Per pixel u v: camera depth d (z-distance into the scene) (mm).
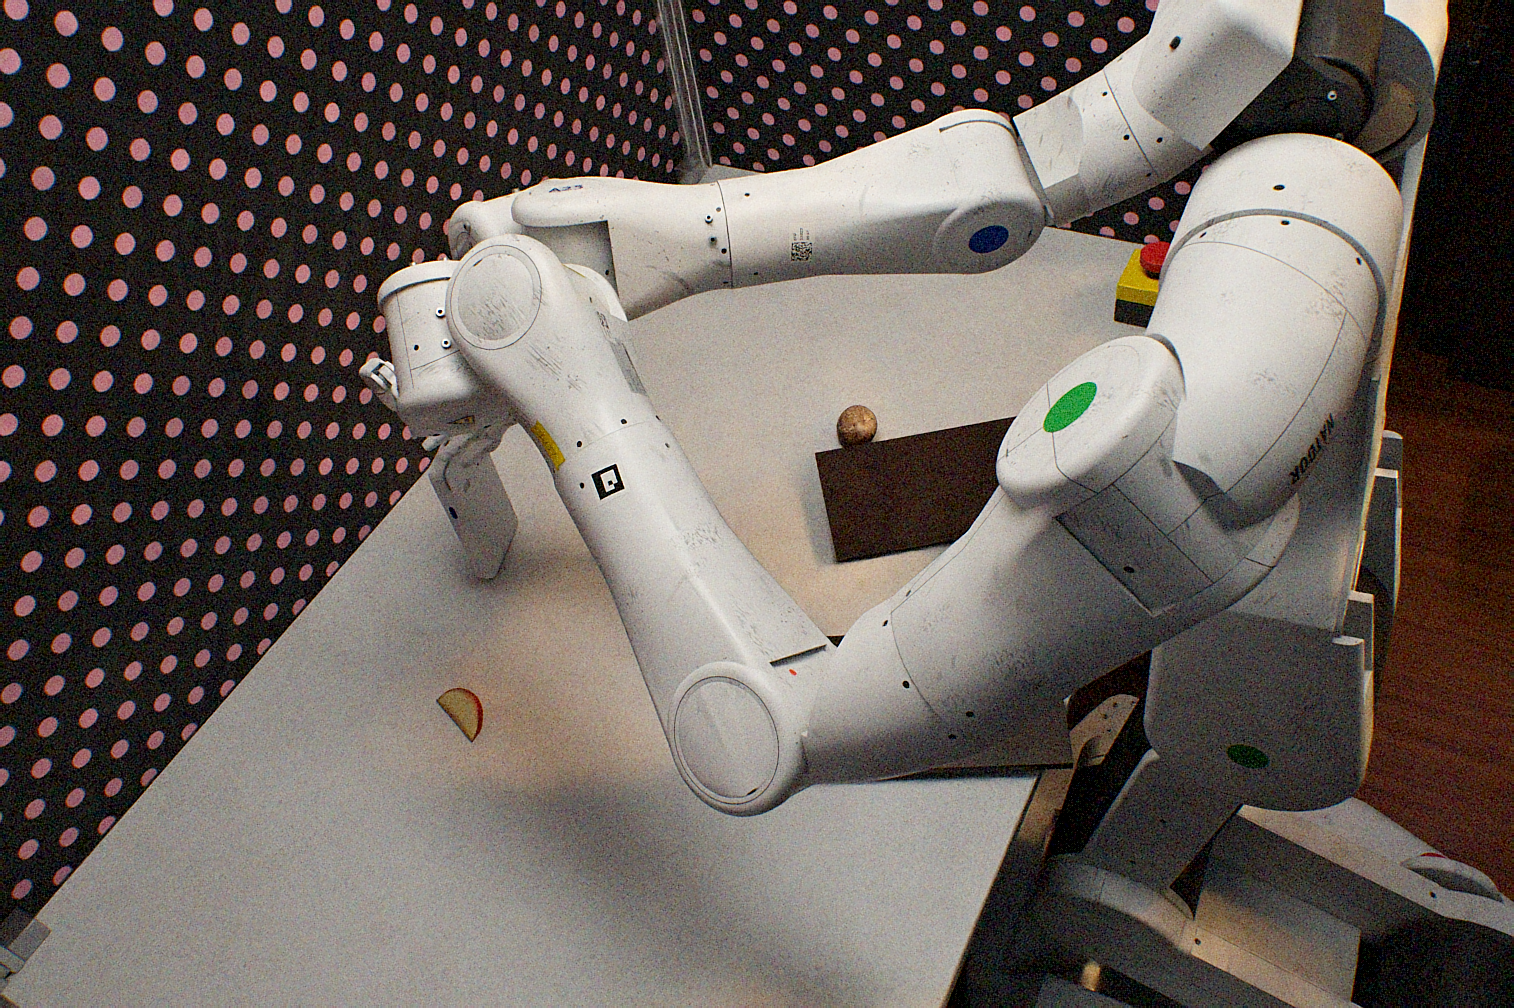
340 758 1151
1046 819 1527
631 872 1033
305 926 1043
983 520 589
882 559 1213
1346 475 742
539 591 1250
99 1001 1026
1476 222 2084
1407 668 1945
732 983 959
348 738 1164
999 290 1452
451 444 1112
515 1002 974
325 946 1029
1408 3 663
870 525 1220
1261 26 561
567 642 1202
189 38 988
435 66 1234
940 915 971
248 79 1046
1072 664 571
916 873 996
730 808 672
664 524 709
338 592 1288
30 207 912
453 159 1293
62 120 915
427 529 1330
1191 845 1110
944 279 1479
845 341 1432
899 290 1478
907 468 1263
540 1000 972
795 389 1391
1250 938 1320
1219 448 507
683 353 1459
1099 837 1174
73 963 1052
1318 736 860
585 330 740
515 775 1111
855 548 1204
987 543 575
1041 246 1494
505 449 1395
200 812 1134
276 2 1050
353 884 1063
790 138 1615
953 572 595
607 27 1463
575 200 860
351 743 1160
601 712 1142
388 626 1248
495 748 1133
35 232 920
